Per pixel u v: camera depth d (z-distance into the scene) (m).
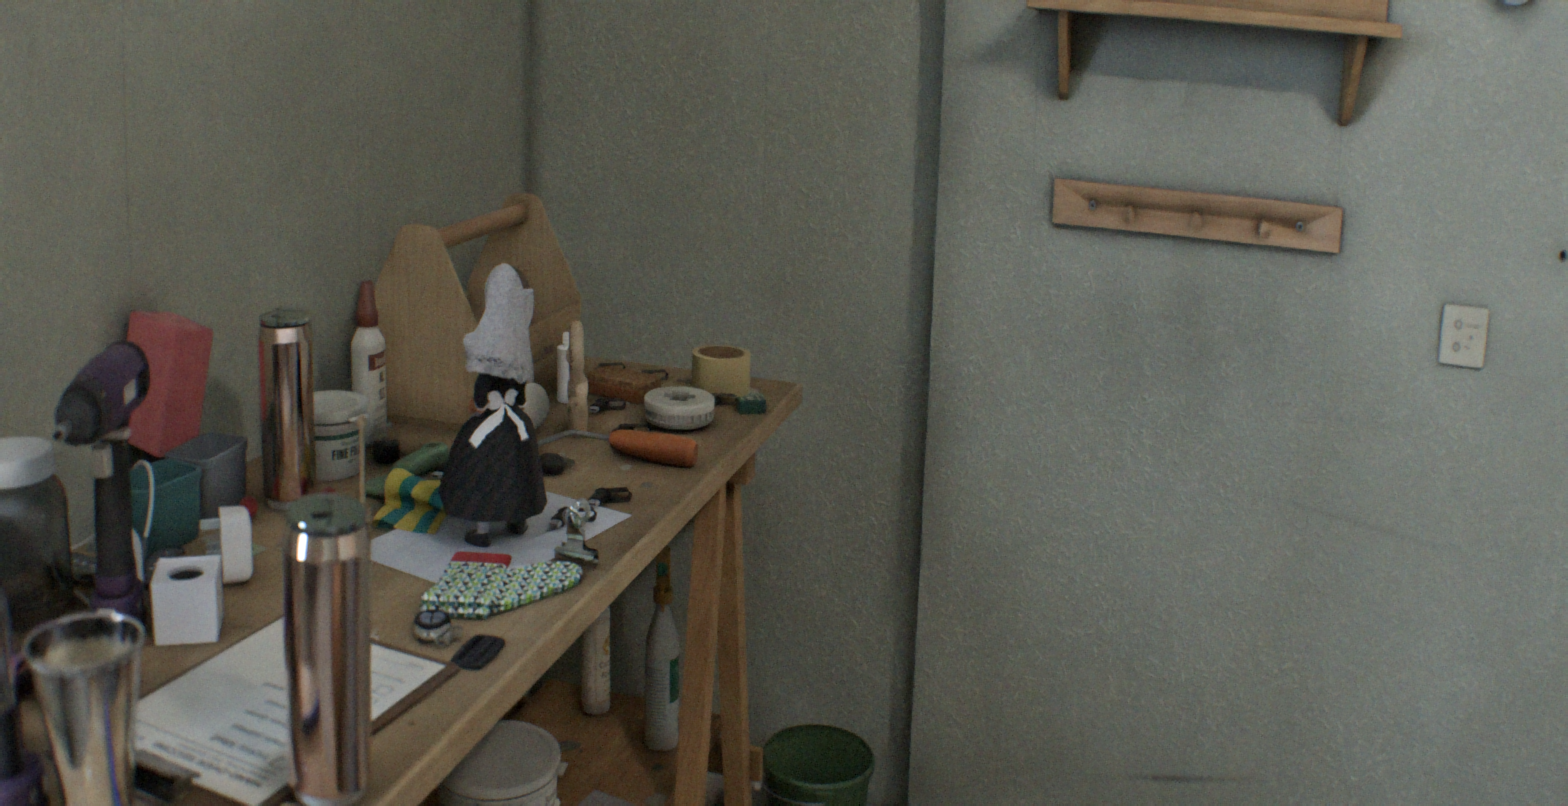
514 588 1.424
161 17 1.607
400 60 2.176
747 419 2.091
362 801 1.038
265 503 1.635
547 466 1.791
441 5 2.291
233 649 1.251
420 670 1.242
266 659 1.237
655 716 2.255
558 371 2.118
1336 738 2.304
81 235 1.502
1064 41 2.152
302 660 0.990
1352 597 2.261
